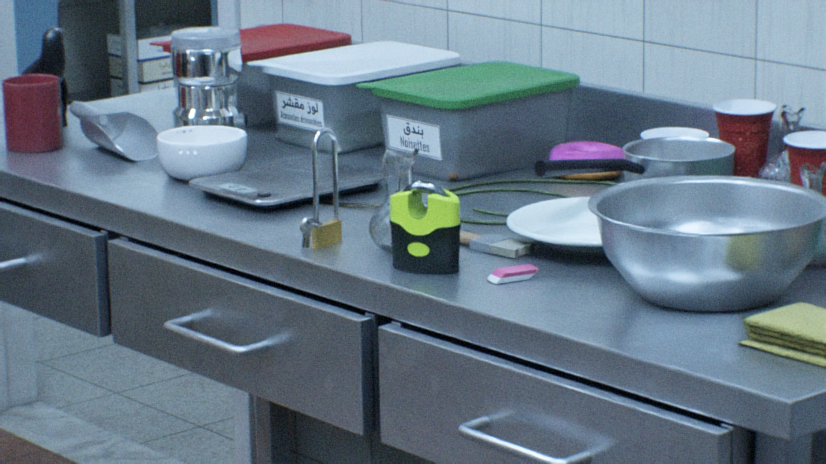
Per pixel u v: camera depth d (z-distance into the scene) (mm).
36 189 3120
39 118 3267
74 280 3049
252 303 2756
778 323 2311
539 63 3361
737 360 2296
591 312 2466
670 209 2620
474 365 2471
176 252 3029
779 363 2284
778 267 2421
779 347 2316
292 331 2706
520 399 2425
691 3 3120
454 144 3038
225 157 3063
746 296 2439
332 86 3198
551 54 3339
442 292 2551
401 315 2581
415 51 3371
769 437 2232
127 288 2956
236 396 4066
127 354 5220
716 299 2437
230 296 2788
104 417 4801
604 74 3266
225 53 3197
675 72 3164
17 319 4841
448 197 2616
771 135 3028
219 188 2970
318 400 2692
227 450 4594
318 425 3921
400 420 2583
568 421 2376
